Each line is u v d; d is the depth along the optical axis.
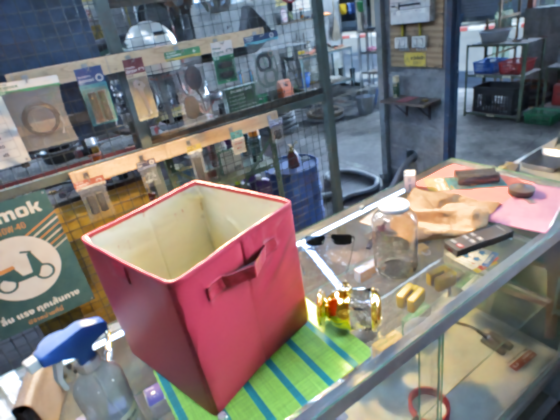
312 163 2.698
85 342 0.550
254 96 2.237
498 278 0.870
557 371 1.356
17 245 1.686
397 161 3.474
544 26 5.045
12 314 1.751
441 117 2.936
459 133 4.497
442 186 1.281
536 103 4.657
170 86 6.459
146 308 0.621
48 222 1.727
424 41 2.766
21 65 1.574
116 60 1.679
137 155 1.841
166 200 0.816
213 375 0.624
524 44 4.169
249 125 2.125
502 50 5.214
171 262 0.847
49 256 1.769
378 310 0.735
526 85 4.542
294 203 2.641
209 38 1.871
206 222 0.907
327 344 0.760
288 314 0.759
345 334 0.776
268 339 0.728
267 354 0.736
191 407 0.680
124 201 1.911
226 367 0.646
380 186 3.564
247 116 2.149
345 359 0.722
